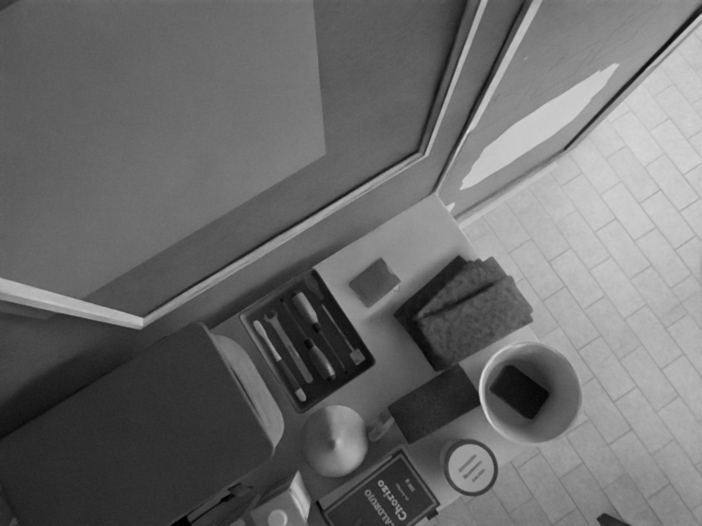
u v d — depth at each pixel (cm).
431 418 103.9
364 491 100.6
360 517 99.7
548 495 174.6
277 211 78.7
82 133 39.5
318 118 59.3
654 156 196.7
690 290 187.2
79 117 37.9
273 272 109.9
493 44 69.1
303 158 66.8
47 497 78.7
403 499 100.3
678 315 185.6
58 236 50.3
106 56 34.4
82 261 57.6
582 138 185.8
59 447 80.0
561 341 184.0
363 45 51.1
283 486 94.5
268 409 90.4
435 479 105.7
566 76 104.3
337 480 105.7
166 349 82.7
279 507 87.2
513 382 105.6
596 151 197.2
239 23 38.7
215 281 87.1
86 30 31.7
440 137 92.4
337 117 62.0
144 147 45.5
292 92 51.3
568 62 96.4
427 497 100.3
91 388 81.6
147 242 62.6
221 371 82.0
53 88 34.2
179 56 38.2
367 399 108.6
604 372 182.0
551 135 152.8
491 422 99.1
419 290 112.2
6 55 30.2
